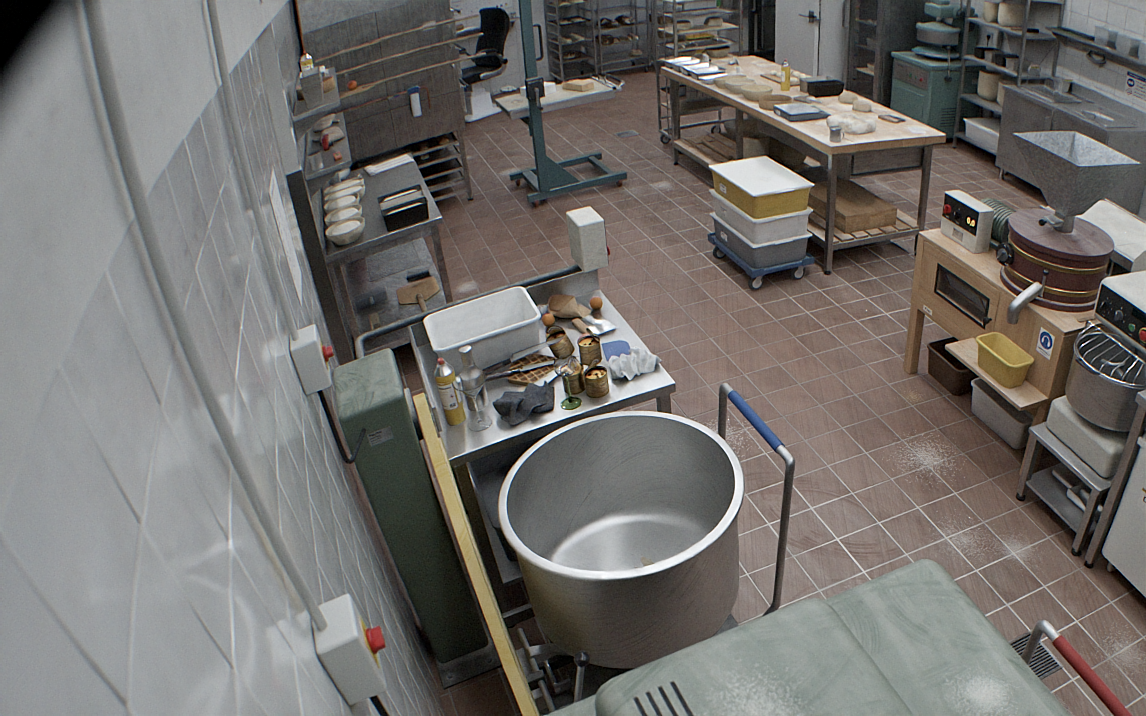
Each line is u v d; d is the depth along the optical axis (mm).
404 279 4562
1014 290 3252
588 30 8660
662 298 4744
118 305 573
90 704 377
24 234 363
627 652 2354
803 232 4642
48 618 349
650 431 2592
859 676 1246
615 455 2657
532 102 5162
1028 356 3302
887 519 3494
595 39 8588
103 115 530
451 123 5451
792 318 4583
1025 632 3095
